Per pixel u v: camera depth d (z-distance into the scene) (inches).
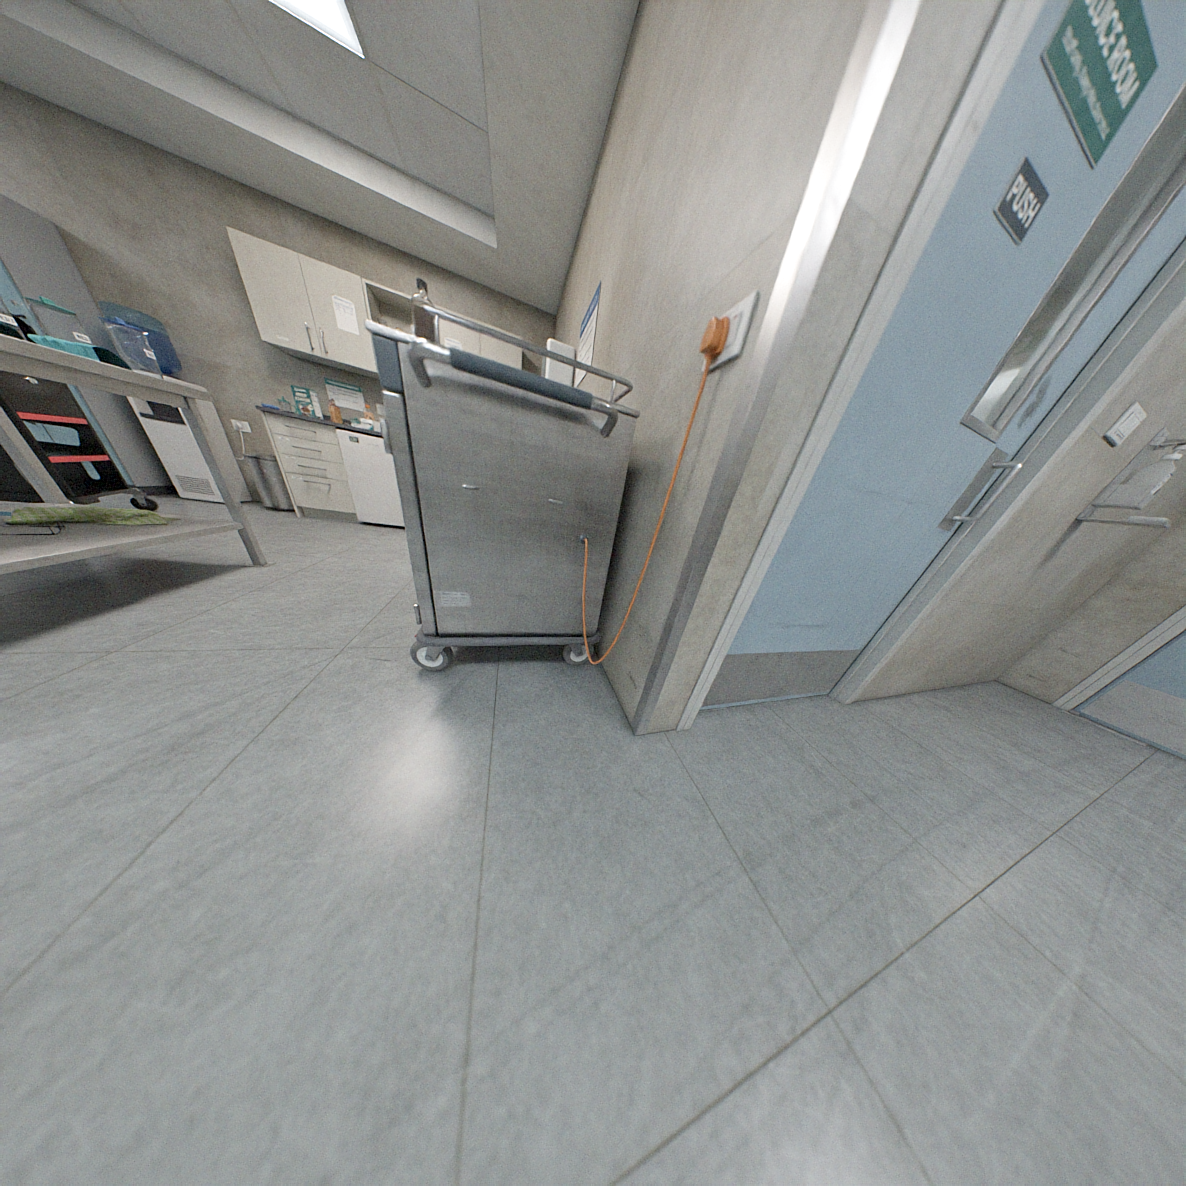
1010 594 49.29
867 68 12.74
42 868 17.29
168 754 24.24
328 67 54.57
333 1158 11.68
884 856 27.31
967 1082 16.22
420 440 24.30
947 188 15.75
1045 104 17.36
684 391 26.25
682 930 19.92
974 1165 14.00
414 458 24.81
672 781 30.63
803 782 33.69
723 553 24.74
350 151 68.34
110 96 61.94
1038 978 21.02
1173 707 56.09
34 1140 11.05
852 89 13.30
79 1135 11.25
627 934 19.24
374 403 107.25
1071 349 28.08
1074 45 16.27
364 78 55.15
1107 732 60.34
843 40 13.76
